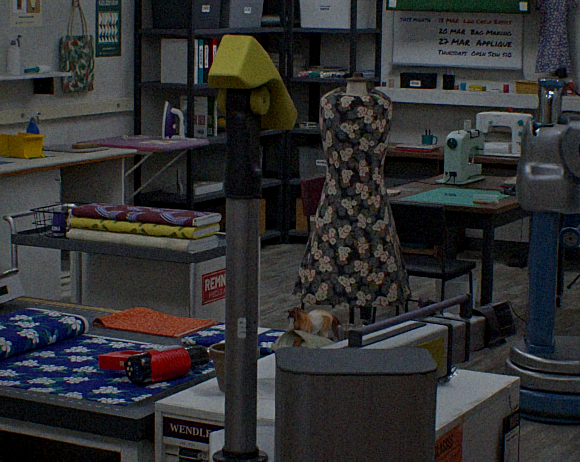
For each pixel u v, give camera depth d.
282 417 2.256
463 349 2.824
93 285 6.490
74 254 6.517
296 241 11.568
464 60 11.085
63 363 3.801
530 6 10.814
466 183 8.975
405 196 8.347
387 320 2.650
